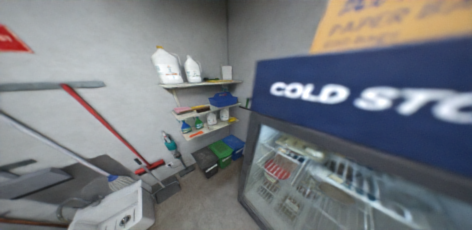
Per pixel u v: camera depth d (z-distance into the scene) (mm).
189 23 783
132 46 660
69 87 568
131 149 922
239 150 1600
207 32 888
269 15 685
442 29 161
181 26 762
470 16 146
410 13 172
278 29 681
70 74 568
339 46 241
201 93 1140
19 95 507
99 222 978
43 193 731
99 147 805
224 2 859
